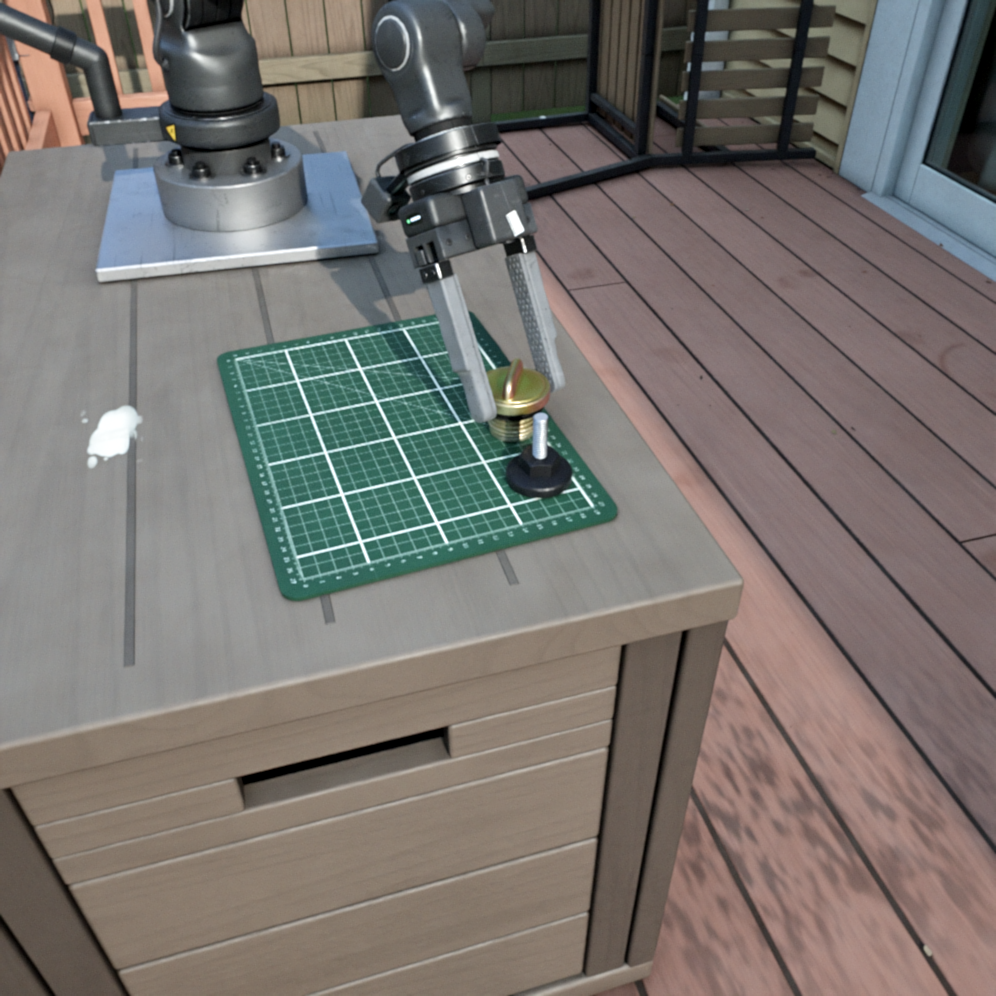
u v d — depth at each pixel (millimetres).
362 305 832
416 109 593
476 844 679
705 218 2360
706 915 968
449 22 584
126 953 636
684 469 1555
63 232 955
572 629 542
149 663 511
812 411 1687
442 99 586
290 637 526
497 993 844
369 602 547
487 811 657
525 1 3937
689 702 634
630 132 2696
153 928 627
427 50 575
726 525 1445
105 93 901
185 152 915
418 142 582
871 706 1175
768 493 1506
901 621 1288
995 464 1564
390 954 743
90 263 899
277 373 738
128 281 869
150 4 3556
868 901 979
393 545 581
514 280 653
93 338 787
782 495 1502
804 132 2615
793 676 1213
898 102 2319
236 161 911
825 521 1452
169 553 580
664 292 2048
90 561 575
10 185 1055
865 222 2340
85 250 922
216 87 865
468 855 686
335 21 3774
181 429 684
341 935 703
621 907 801
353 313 820
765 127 2599
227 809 572
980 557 1387
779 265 2151
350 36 3824
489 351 763
